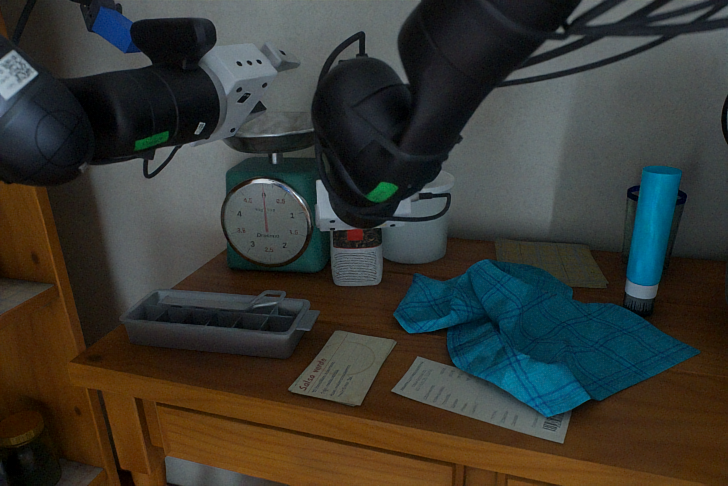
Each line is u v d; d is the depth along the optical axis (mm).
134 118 439
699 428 512
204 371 618
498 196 942
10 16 1112
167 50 498
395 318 715
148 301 709
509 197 937
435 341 662
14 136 349
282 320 658
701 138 817
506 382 558
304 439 583
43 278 891
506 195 937
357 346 652
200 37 477
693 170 836
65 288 898
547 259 859
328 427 552
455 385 581
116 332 703
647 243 664
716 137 811
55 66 1123
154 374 616
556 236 936
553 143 883
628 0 782
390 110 371
